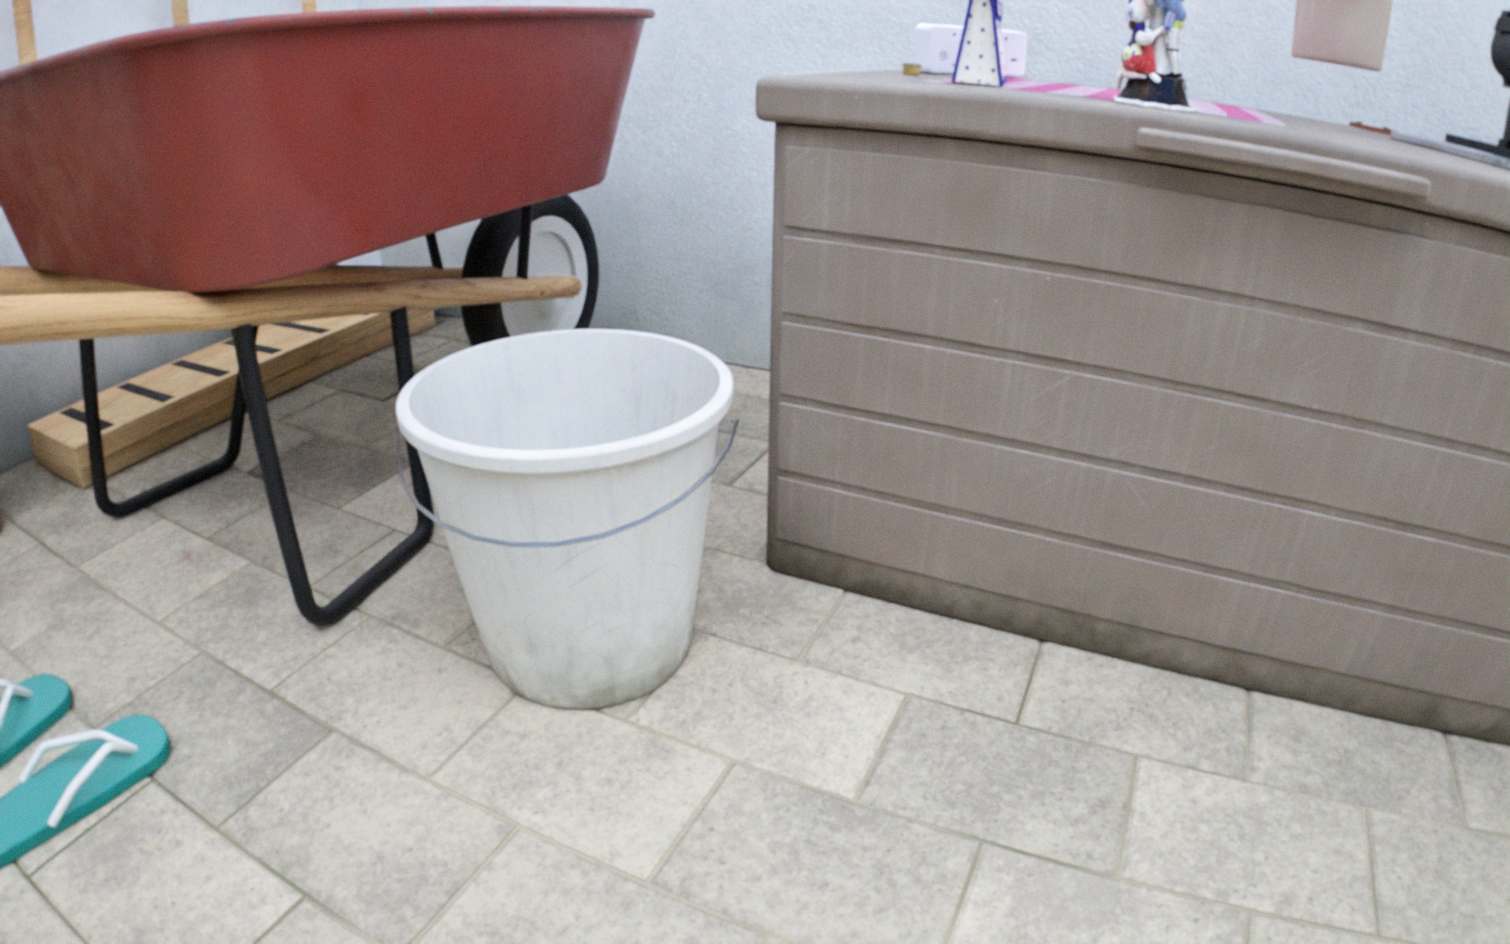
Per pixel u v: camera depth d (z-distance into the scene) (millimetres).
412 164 826
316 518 1107
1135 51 682
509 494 671
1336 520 724
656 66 1461
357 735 761
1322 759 737
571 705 805
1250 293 686
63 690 742
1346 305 653
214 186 650
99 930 529
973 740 784
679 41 1424
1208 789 716
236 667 832
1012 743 780
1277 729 779
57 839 597
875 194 794
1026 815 701
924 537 920
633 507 703
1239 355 710
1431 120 994
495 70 876
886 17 1271
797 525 982
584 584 724
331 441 1319
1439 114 986
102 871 579
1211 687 840
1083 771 744
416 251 1871
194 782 683
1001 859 660
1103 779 734
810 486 954
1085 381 781
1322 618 764
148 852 606
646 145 1533
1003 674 868
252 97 626
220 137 627
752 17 1357
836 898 629
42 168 713
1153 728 791
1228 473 755
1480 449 643
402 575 999
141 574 966
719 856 664
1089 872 648
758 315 1580
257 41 604
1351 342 662
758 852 669
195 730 742
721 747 775
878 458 905
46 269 832
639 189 1576
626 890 630
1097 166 704
